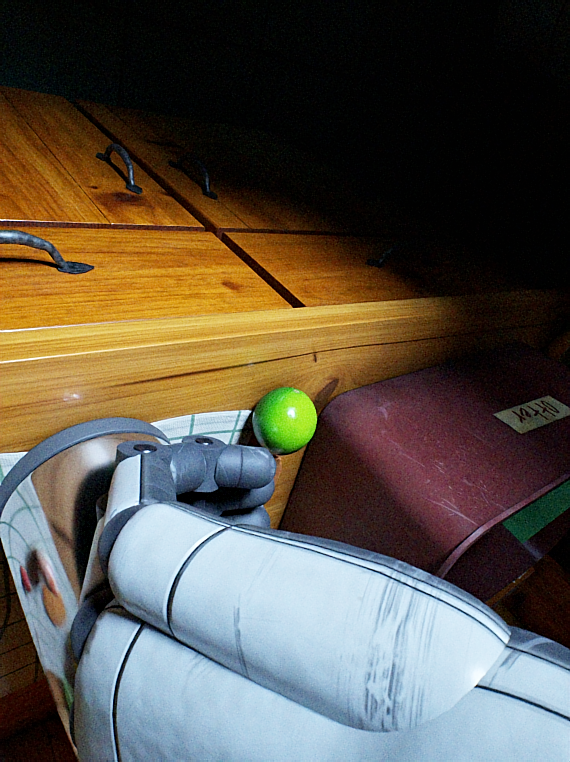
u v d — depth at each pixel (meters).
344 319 0.460
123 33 1.008
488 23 1.504
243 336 0.390
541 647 0.091
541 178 1.931
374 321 0.476
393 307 0.513
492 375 0.598
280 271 0.544
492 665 0.087
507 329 0.657
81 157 0.667
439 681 0.086
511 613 0.901
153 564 0.115
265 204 0.722
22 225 0.477
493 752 0.078
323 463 0.521
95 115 0.865
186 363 0.373
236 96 1.212
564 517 0.725
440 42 1.448
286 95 1.283
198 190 0.690
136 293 0.424
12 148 0.622
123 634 0.122
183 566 0.112
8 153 0.605
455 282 0.679
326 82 1.323
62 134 0.726
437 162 1.742
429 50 1.443
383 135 1.537
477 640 0.090
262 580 0.105
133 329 0.354
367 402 0.506
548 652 0.090
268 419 0.416
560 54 1.379
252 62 1.185
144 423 0.374
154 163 0.735
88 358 0.323
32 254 0.429
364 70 1.364
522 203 1.934
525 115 1.854
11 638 0.454
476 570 0.714
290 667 0.097
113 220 0.531
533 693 0.082
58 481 0.314
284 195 0.787
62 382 0.323
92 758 0.126
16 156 0.604
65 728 0.261
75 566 0.279
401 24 1.343
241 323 0.403
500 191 2.006
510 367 0.624
